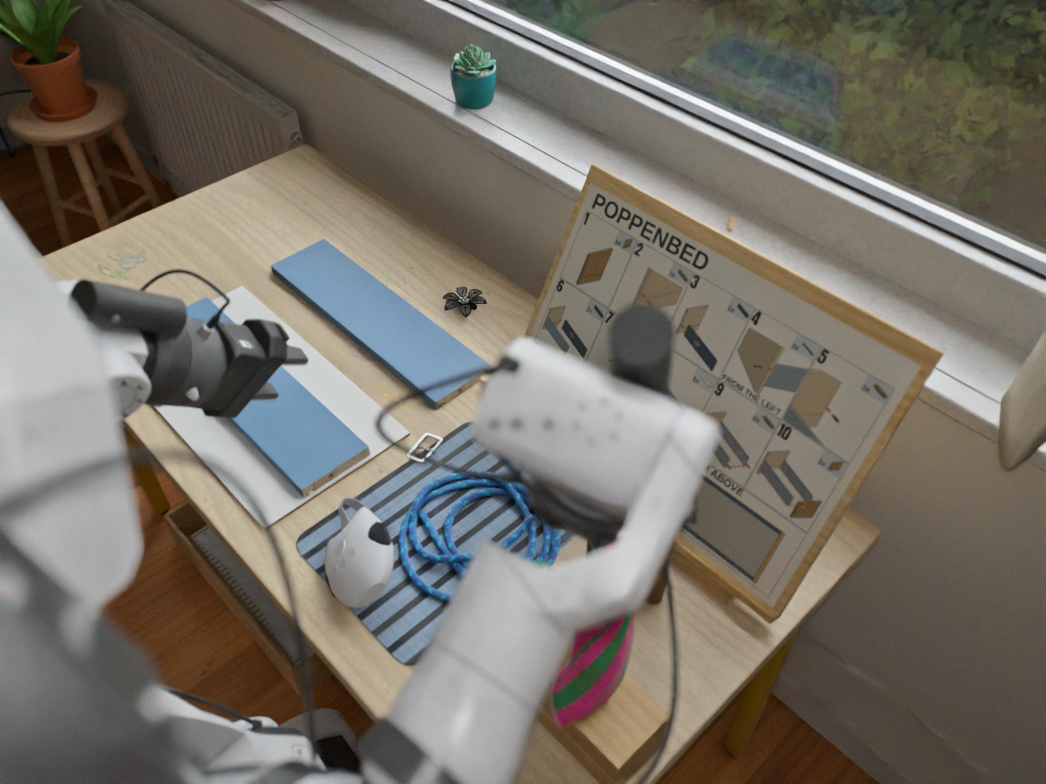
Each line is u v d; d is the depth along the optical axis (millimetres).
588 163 1257
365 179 1725
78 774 174
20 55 2067
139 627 1641
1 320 276
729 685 907
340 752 1284
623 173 1239
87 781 176
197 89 1943
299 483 1064
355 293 1318
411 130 1513
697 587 986
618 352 459
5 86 2718
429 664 441
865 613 1267
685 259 962
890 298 1049
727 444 954
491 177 1408
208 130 2030
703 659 927
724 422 953
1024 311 967
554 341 1091
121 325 746
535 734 872
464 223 1537
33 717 166
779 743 1486
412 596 978
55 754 169
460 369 1205
